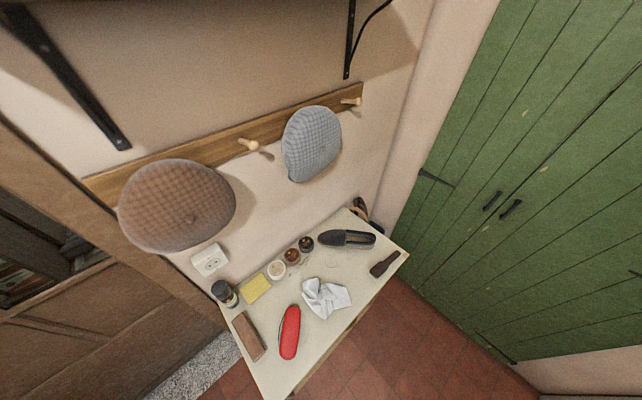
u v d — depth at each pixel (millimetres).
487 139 768
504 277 978
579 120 583
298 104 538
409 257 1436
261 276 841
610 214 624
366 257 902
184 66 350
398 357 1305
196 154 427
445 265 1221
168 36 318
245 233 693
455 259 1145
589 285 747
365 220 1060
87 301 684
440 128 896
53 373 742
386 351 1329
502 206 838
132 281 757
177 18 314
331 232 938
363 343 1363
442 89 820
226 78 403
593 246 688
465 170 879
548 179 692
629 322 712
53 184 309
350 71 616
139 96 332
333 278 839
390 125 983
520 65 617
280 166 634
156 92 344
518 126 685
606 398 892
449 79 787
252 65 422
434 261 1273
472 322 1279
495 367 1257
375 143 979
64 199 326
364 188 1191
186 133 408
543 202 732
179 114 382
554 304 868
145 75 324
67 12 249
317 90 571
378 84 745
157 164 340
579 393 1001
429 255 1281
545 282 853
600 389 917
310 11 442
